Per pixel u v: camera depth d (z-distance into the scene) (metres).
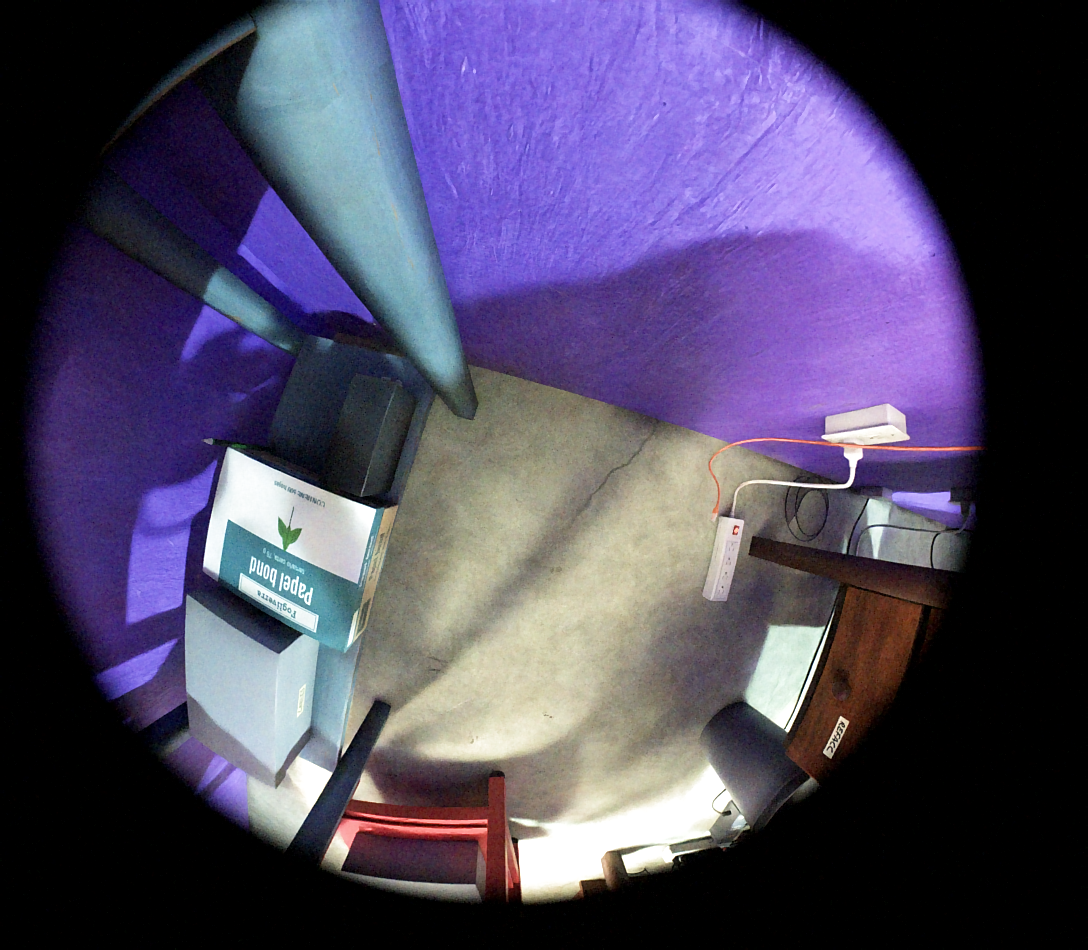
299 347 0.443
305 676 0.313
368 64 0.057
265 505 0.321
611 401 0.618
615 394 0.571
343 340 0.660
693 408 0.506
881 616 0.220
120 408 0.216
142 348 0.231
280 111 0.053
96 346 0.171
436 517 0.588
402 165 0.105
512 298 0.353
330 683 0.341
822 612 0.526
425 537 0.580
